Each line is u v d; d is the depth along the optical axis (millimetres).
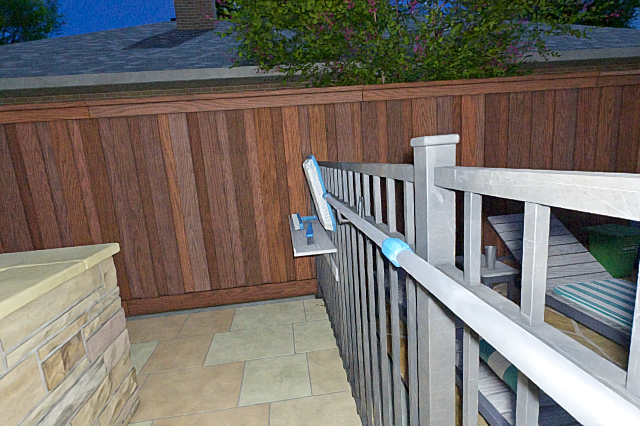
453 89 2821
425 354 592
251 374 1948
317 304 2797
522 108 2938
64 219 2680
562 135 3030
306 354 2105
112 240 2736
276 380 1878
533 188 316
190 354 2203
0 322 981
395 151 2877
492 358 1380
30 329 1089
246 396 1769
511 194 347
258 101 2657
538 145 3020
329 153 2829
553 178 291
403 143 2891
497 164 3007
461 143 2938
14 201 2598
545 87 2911
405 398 1668
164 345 2340
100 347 1453
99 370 1430
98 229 2723
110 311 1561
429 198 525
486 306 343
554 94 2969
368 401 1249
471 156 2964
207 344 2309
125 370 1654
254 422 1587
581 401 220
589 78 2943
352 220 909
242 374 1954
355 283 1278
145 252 2782
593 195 255
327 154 2816
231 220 2836
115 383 1557
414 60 3599
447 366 584
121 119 2582
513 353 282
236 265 2912
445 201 529
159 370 2055
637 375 240
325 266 2315
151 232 2776
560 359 252
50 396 1145
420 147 531
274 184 2808
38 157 2561
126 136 2608
